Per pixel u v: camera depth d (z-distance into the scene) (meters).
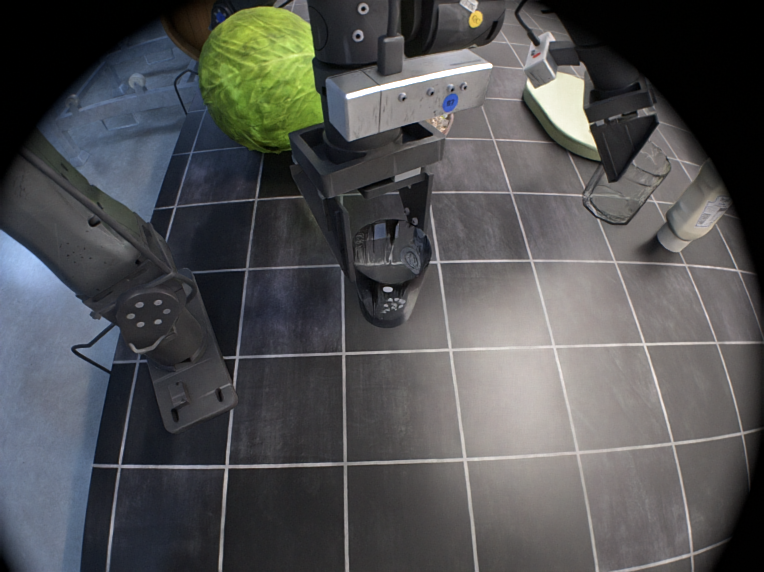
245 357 0.374
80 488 1.110
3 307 1.392
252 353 0.375
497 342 0.375
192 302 0.388
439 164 0.475
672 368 0.361
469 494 0.321
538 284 0.401
